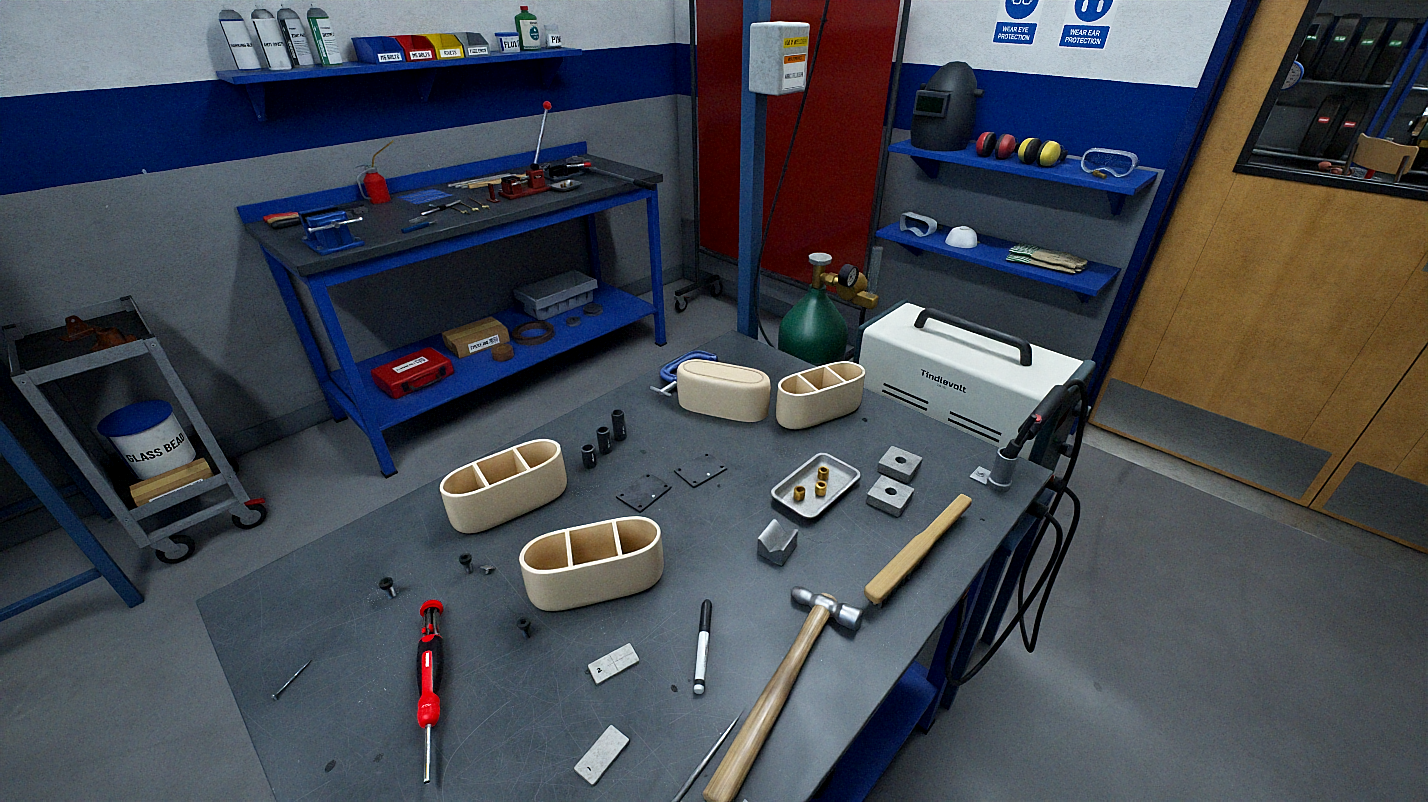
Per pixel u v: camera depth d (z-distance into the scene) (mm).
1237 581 1976
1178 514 2224
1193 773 1496
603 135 3156
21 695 1653
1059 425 1190
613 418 1167
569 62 2873
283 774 692
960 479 1105
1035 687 1677
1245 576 1992
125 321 1912
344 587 905
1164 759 1523
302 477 2381
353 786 682
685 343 3268
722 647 825
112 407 2142
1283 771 1500
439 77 2496
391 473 2384
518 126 2813
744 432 1219
